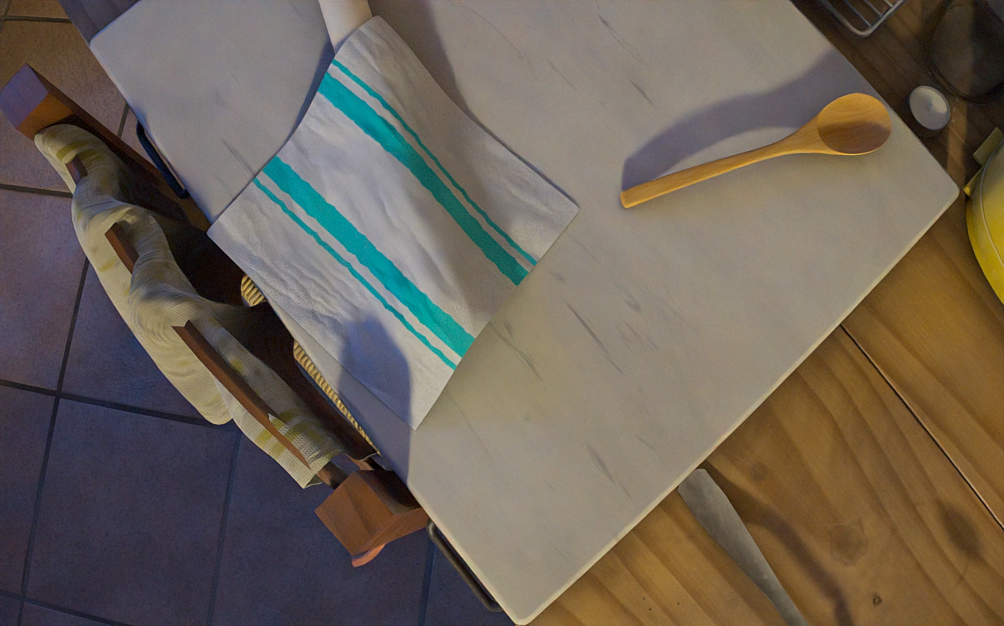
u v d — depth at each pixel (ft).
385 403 1.961
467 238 1.987
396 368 1.956
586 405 1.973
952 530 2.011
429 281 1.912
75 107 2.201
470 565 1.891
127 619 4.314
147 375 4.633
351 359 1.980
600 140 2.128
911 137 2.155
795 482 2.036
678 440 1.958
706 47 2.199
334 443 1.982
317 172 2.069
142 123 2.127
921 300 2.152
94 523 4.430
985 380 2.104
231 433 4.571
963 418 2.079
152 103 2.132
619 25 2.208
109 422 4.564
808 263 2.065
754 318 2.029
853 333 2.127
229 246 2.041
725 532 1.982
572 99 2.153
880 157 2.138
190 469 4.518
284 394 1.979
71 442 4.531
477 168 2.084
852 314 2.139
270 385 1.943
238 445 4.562
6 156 4.929
